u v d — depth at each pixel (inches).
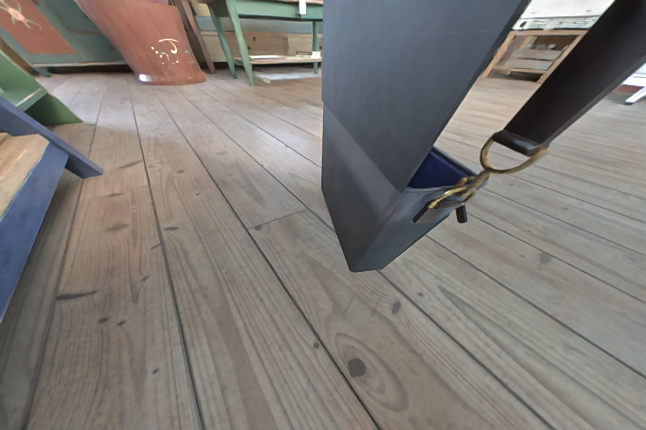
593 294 10.35
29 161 12.07
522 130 2.52
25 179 11.11
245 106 38.00
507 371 7.89
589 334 8.93
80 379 7.56
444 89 2.58
